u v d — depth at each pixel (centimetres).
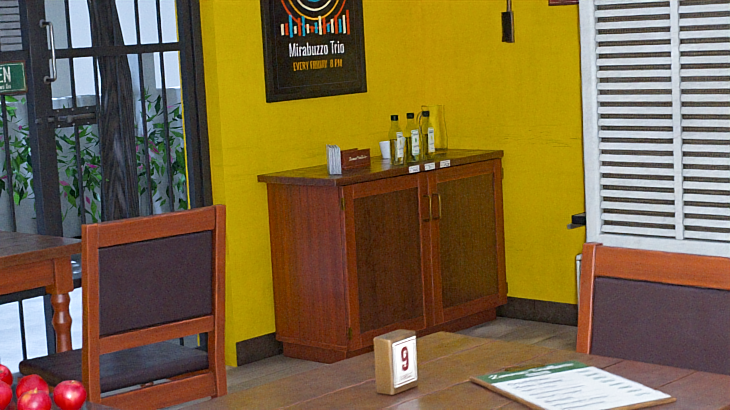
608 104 388.8
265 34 557.7
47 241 404.1
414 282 569.1
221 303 376.9
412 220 566.4
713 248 369.8
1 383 329.4
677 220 376.2
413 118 572.3
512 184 610.3
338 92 590.7
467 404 214.4
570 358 239.5
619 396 211.7
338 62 590.3
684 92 372.1
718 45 362.1
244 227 557.2
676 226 376.7
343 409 215.2
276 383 233.1
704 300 258.8
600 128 390.9
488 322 614.3
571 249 593.7
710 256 258.7
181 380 374.0
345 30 592.6
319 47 581.3
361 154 565.4
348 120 599.7
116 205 860.9
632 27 378.2
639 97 379.8
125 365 374.5
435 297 578.6
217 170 550.1
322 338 551.1
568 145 587.9
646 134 379.8
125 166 523.4
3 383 329.7
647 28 377.1
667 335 264.5
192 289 371.1
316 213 544.3
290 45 568.6
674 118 372.8
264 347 567.7
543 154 597.1
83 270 349.4
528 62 596.2
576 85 581.3
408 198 563.8
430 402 216.6
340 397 222.3
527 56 596.1
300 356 563.9
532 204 604.4
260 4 557.4
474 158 591.8
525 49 596.3
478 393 220.3
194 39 542.9
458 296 591.3
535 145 599.3
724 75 361.8
